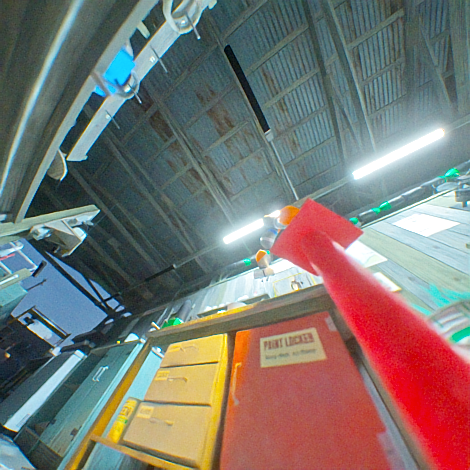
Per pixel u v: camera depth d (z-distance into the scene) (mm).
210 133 2631
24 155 563
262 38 1908
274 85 2212
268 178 3027
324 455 337
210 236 4048
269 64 2062
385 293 289
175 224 3852
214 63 2081
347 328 839
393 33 1768
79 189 3351
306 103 2324
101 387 1146
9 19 385
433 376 166
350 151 2691
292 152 2759
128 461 947
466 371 156
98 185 3165
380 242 1483
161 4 1715
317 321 656
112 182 3236
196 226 3863
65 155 1235
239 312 913
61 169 946
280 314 790
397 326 230
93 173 3122
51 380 1551
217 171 3025
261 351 676
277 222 1122
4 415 1331
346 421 369
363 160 2185
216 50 1997
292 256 724
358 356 818
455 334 466
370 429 334
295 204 2356
